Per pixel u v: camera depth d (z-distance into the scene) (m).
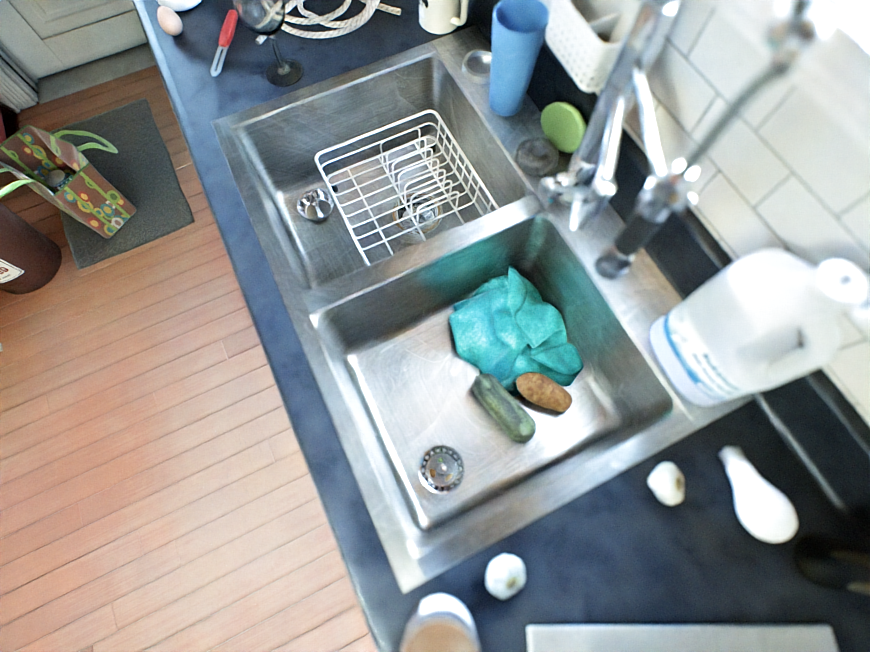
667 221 0.650
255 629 1.324
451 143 0.953
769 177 0.507
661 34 0.470
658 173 0.450
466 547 0.568
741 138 0.518
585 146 0.632
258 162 0.899
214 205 0.755
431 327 0.888
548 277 0.837
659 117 0.613
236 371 1.598
